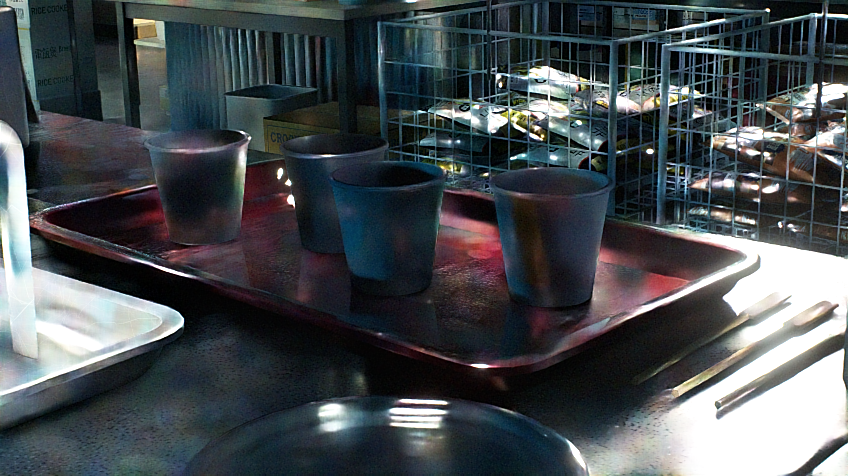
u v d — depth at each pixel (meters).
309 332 0.493
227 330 0.515
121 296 0.495
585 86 2.994
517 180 0.544
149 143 0.619
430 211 0.534
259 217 0.670
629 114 2.588
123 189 0.749
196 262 0.595
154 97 6.607
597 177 0.535
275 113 3.548
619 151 2.478
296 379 0.464
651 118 2.601
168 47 4.521
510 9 3.643
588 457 0.398
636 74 4.513
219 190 0.612
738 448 0.402
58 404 0.435
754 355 0.477
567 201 0.503
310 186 0.590
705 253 0.556
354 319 0.470
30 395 0.421
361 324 0.465
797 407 0.431
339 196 0.534
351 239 0.537
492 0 3.255
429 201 0.531
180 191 0.609
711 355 0.478
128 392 0.456
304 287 0.556
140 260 0.549
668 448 0.403
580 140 2.598
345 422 0.427
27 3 4.298
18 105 0.793
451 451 0.404
